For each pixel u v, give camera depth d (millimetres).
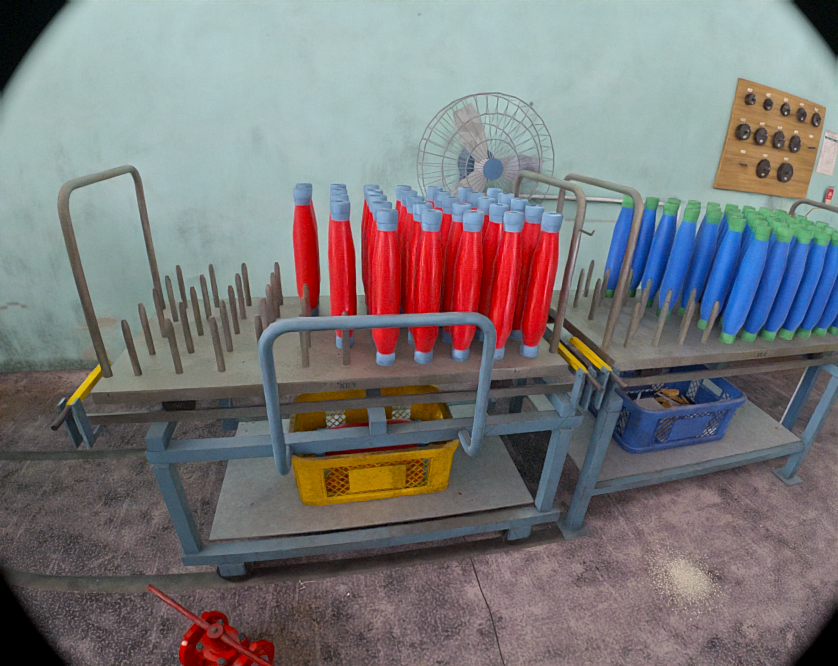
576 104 2033
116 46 1524
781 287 1251
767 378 2416
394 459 1236
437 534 1234
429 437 1086
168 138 1735
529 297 1066
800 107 2250
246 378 968
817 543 1328
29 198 1688
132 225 1856
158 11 1506
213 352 1064
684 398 1722
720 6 1922
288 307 1343
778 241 1171
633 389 1777
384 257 924
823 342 1342
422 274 962
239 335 1155
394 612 1132
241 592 1143
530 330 1093
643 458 1467
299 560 1257
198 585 1141
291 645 1025
